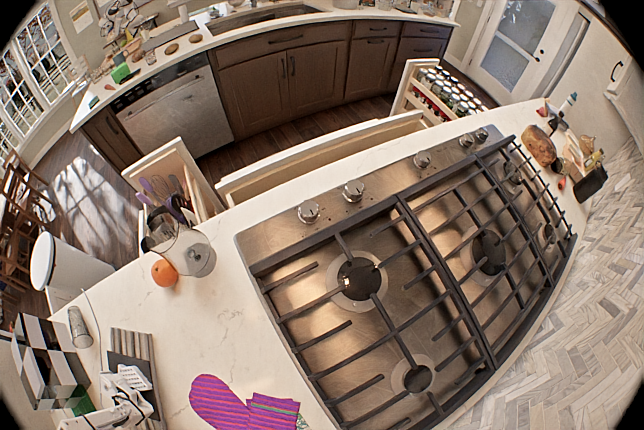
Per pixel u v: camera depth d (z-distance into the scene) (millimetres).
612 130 422
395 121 914
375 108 1918
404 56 1530
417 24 1224
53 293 580
